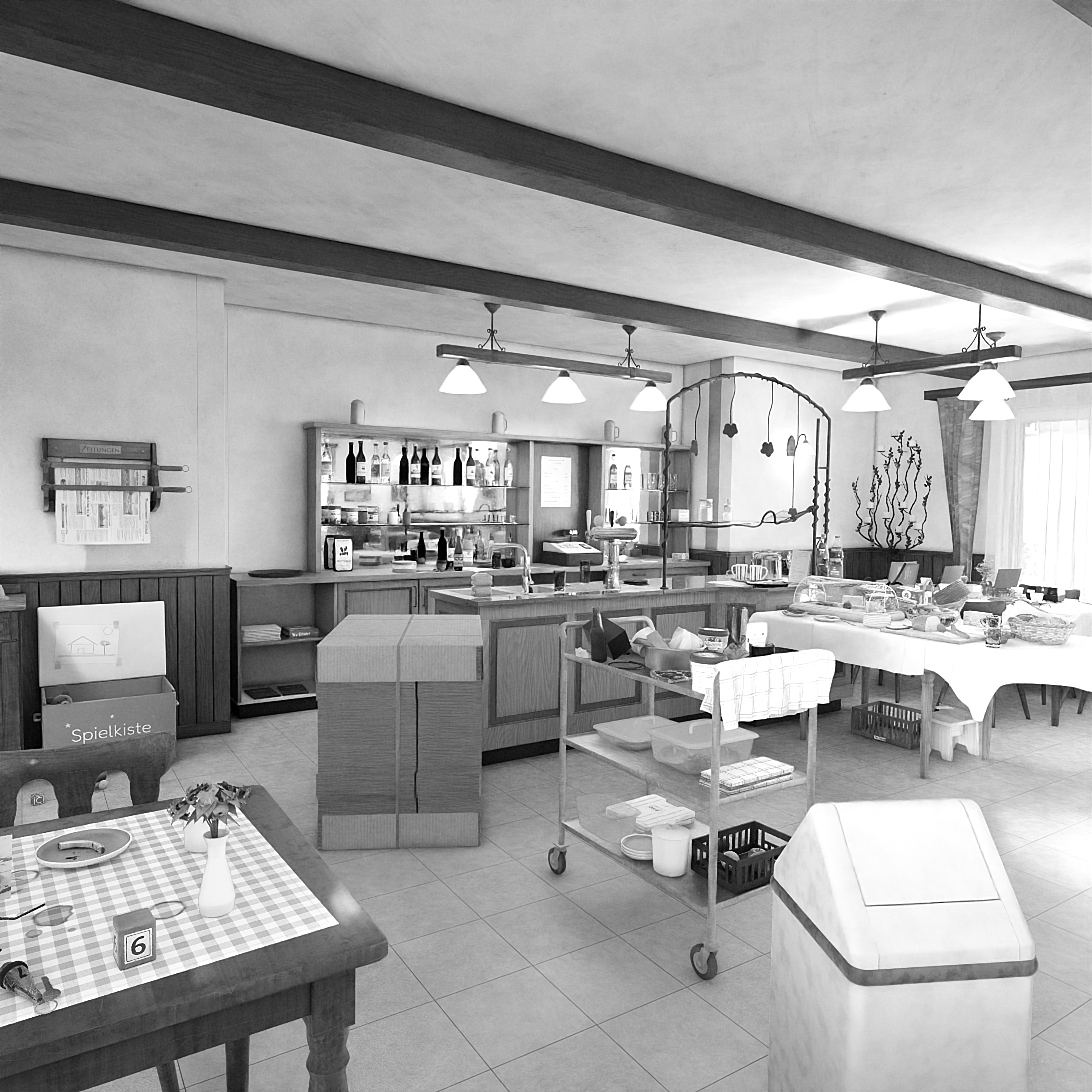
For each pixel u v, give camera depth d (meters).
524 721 4.411
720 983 2.416
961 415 7.208
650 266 4.397
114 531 4.351
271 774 4.171
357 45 2.285
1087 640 4.148
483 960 2.519
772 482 7.374
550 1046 2.127
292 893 1.392
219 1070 2.021
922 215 3.564
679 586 5.075
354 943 1.239
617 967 2.491
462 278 4.412
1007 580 6.152
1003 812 3.795
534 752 4.523
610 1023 2.224
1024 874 3.159
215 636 4.826
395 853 3.267
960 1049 1.434
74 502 4.244
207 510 4.783
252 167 3.145
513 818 3.641
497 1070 2.035
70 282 4.352
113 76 2.200
